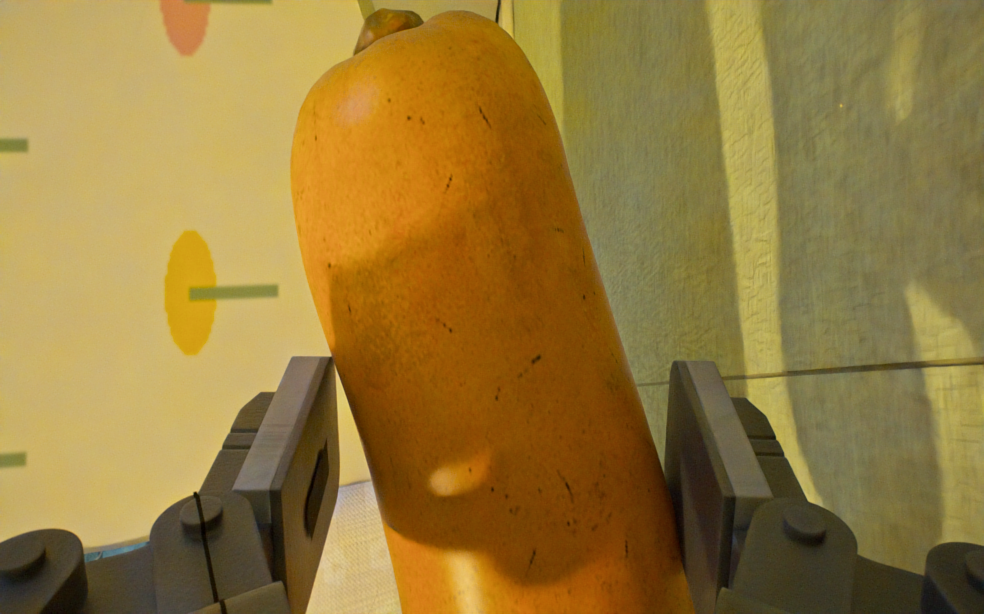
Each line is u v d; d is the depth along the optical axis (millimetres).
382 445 136
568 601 128
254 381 217
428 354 129
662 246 378
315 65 223
